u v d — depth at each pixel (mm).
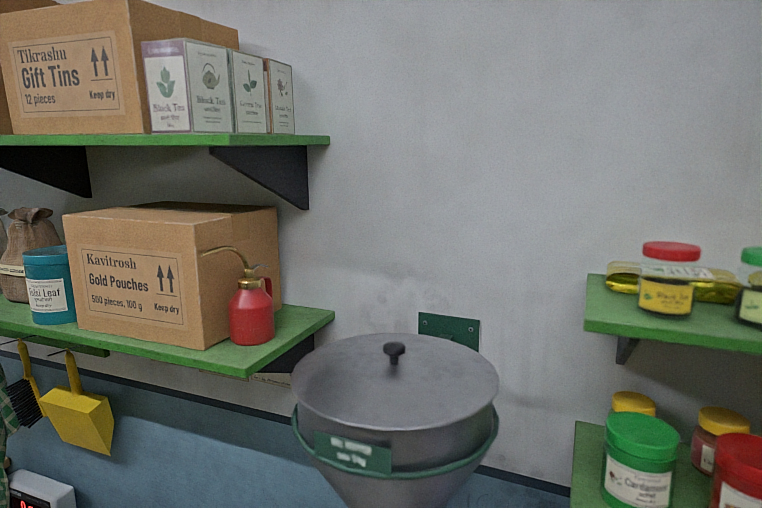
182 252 820
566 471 918
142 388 1344
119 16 759
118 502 1486
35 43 845
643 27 736
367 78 918
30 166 1129
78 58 812
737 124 715
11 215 1111
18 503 1508
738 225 738
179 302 845
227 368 795
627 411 711
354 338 801
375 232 975
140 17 771
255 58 862
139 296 878
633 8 736
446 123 876
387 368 674
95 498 1527
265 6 971
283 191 931
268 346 864
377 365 684
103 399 1334
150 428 1364
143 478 1418
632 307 657
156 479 1396
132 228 852
